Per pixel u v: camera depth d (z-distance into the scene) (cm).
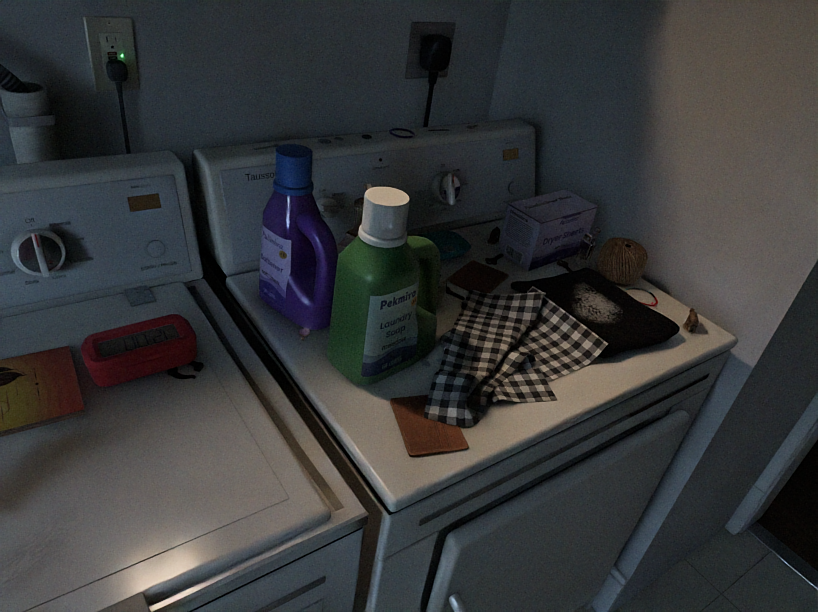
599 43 122.6
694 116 110.3
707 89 107.3
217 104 113.6
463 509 81.8
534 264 118.0
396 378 87.6
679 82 111.1
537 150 142.7
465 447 78.1
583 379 93.1
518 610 112.3
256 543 62.4
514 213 116.5
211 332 88.6
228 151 101.6
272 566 63.4
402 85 134.2
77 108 101.0
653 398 100.4
